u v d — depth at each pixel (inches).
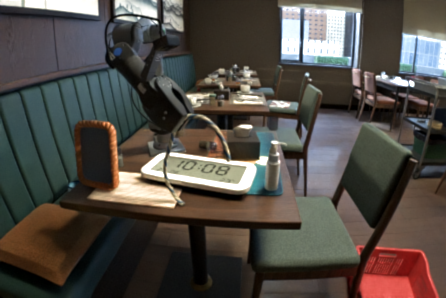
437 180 80.66
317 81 183.17
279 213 24.72
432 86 72.10
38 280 26.62
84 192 28.28
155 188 29.31
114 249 36.80
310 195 78.62
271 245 34.81
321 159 103.81
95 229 34.11
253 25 174.32
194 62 189.23
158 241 60.32
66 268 26.47
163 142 39.56
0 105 32.74
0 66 35.06
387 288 41.61
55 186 44.75
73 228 31.76
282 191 28.41
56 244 28.14
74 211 35.33
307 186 83.93
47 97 43.82
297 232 37.13
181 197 27.83
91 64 64.67
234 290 45.59
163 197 27.53
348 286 44.02
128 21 81.99
